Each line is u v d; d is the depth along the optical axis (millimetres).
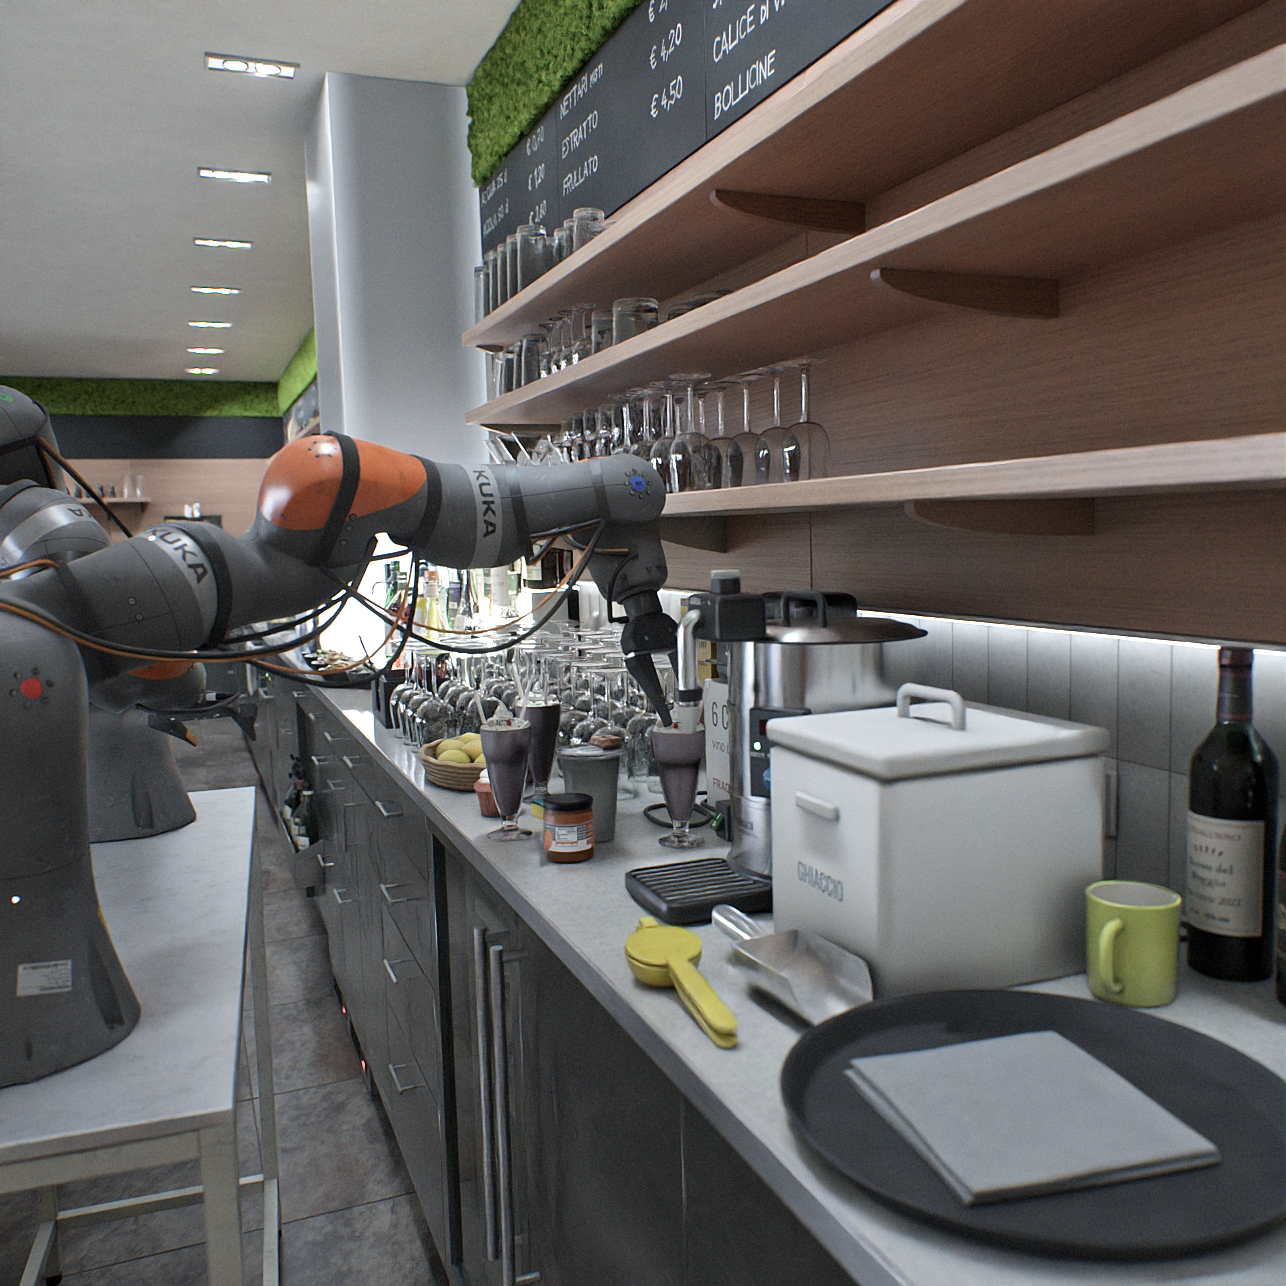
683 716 1288
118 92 3572
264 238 5339
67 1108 1015
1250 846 1036
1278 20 1057
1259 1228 669
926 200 1550
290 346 8344
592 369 2007
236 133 3956
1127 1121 791
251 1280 2251
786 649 1258
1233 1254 669
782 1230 832
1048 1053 892
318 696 3313
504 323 2568
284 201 4764
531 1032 1442
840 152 1453
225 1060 1099
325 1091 3007
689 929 1231
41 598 1182
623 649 1524
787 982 975
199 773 7174
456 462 3681
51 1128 981
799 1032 974
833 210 1665
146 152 4125
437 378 3638
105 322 7260
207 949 1398
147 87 3539
